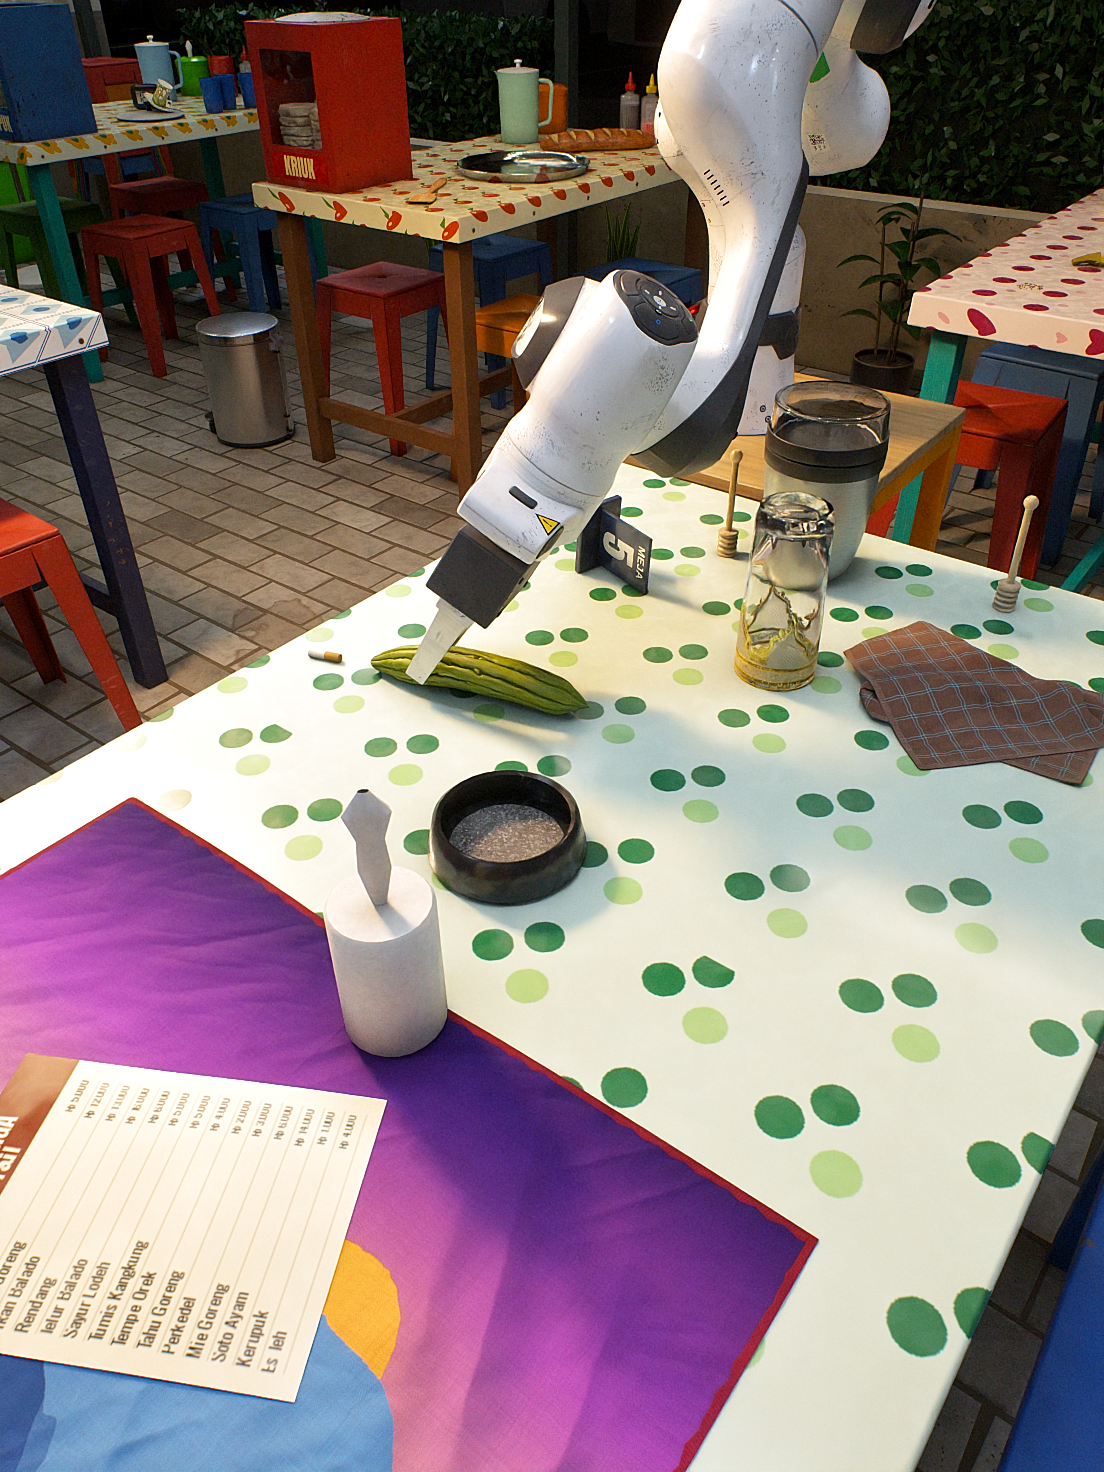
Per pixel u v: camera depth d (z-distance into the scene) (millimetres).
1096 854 729
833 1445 447
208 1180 543
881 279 3159
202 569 2627
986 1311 1203
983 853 731
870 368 3278
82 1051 608
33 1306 494
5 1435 453
